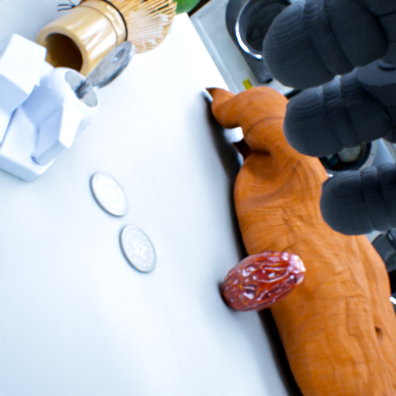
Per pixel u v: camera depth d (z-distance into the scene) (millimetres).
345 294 261
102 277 171
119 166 226
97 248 178
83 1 232
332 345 245
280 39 67
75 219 175
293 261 232
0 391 115
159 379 169
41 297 142
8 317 128
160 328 186
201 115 395
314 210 295
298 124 83
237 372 221
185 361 189
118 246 190
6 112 159
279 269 229
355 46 62
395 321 430
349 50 63
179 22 510
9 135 158
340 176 91
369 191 84
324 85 84
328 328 249
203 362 200
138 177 237
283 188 316
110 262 180
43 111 168
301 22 65
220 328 229
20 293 136
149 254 205
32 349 129
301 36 65
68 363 137
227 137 432
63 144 153
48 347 134
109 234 189
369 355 247
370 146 1985
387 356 368
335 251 285
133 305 179
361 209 85
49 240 157
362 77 77
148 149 265
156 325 185
